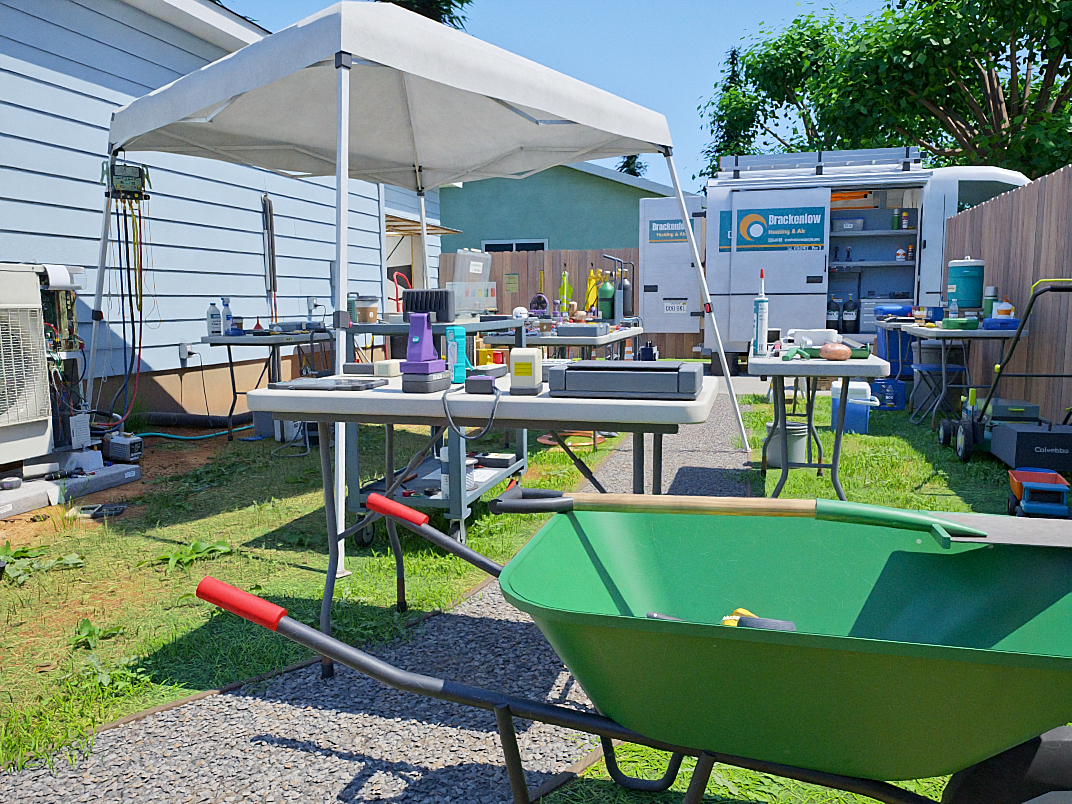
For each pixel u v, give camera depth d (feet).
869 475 14.075
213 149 16.418
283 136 17.590
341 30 9.539
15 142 14.642
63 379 14.064
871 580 4.524
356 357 27.584
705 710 3.287
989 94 51.989
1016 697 2.863
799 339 11.861
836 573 4.580
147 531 10.941
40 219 15.192
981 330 17.374
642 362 5.753
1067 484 10.675
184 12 17.505
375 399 5.876
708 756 3.406
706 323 33.219
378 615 7.937
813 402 13.648
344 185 9.491
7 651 7.146
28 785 5.148
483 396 5.748
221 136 16.656
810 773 3.372
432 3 105.189
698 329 34.051
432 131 18.981
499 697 3.563
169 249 18.592
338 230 9.436
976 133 53.734
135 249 15.297
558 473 14.193
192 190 19.267
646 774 5.212
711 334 33.243
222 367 20.647
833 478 9.471
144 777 5.242
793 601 4.596
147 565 9.511
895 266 33.027
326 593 6.576
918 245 30.840
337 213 9.467
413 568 9.331
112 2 16.726
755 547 4.729
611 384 5.494
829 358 8.834
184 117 12.967
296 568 9.360
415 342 5.952
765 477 13.987
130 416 16.877
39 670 6.644
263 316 22.237
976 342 22.978
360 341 27.688
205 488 13.431
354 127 18.127
